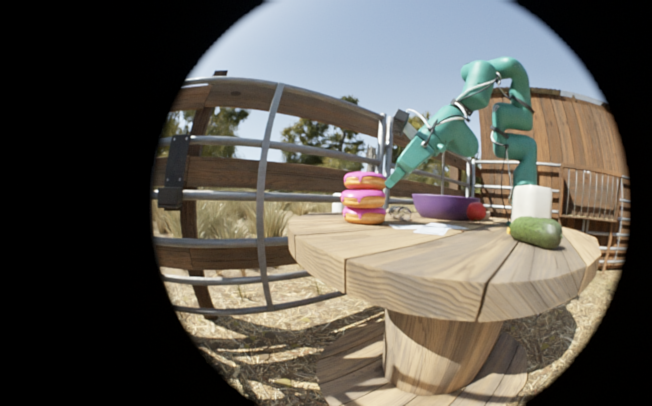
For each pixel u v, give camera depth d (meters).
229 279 0.594
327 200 0.972
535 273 0.153
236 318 0.690
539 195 0.366
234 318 0.680
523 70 0.411
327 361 0.585
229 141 0.572
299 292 1.246
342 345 0.720
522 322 0.854
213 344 0.355
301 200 0.869
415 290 0.169
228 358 0.343
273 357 0.529
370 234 0.353
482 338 0.400
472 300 0.152
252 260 0.791
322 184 1.082
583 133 1.298
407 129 0.485
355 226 0.432
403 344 0.463
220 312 0.513
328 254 0.220
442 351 0.399
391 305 0.178
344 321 0.991
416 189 1.721
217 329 0.493
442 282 0.161
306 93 0.810
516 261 0.200
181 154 0.368
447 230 0.447
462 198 0.649
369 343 0.763
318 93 0.854
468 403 0.319
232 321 0.643
